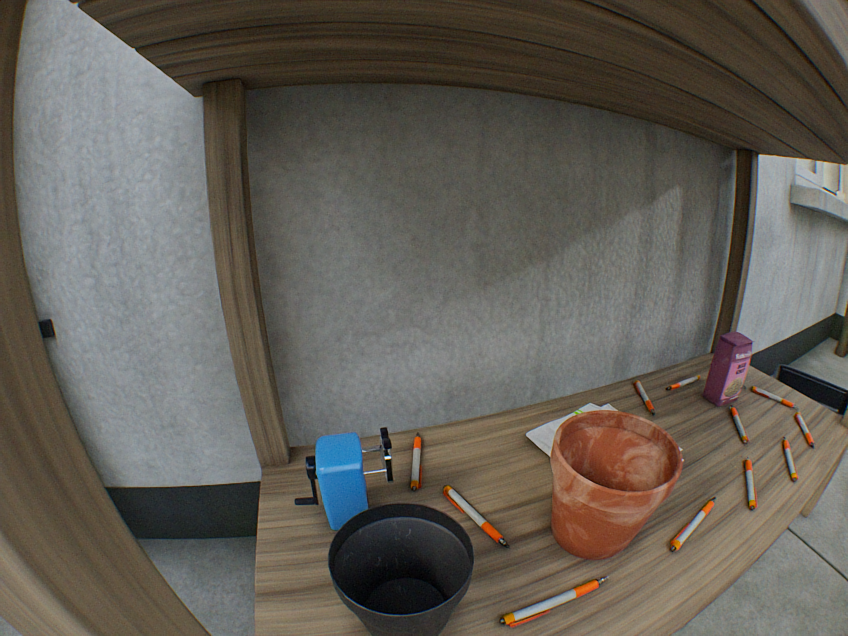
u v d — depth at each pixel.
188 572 0.571
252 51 0.306
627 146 0.632
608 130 0.611
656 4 0.182
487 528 0.429
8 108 0.050
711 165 0.708
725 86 0.306
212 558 0.617
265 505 0.477
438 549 0.346
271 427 0.539
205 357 0.558
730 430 0.546
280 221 0.527
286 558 0.393
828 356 1.202
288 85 0.451
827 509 0.485
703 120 0.501
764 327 1.008
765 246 0.874
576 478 0.337
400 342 0.638
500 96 0.546
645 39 0.251
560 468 0.362
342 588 0.284
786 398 0.595
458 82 0.487
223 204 0.427
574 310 0.714
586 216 0.655
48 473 0.065
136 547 0.098
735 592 0.423
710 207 0.745
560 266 0.673
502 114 0.557
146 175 0.449
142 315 0.509
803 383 0.951
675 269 0.766
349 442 0.444
